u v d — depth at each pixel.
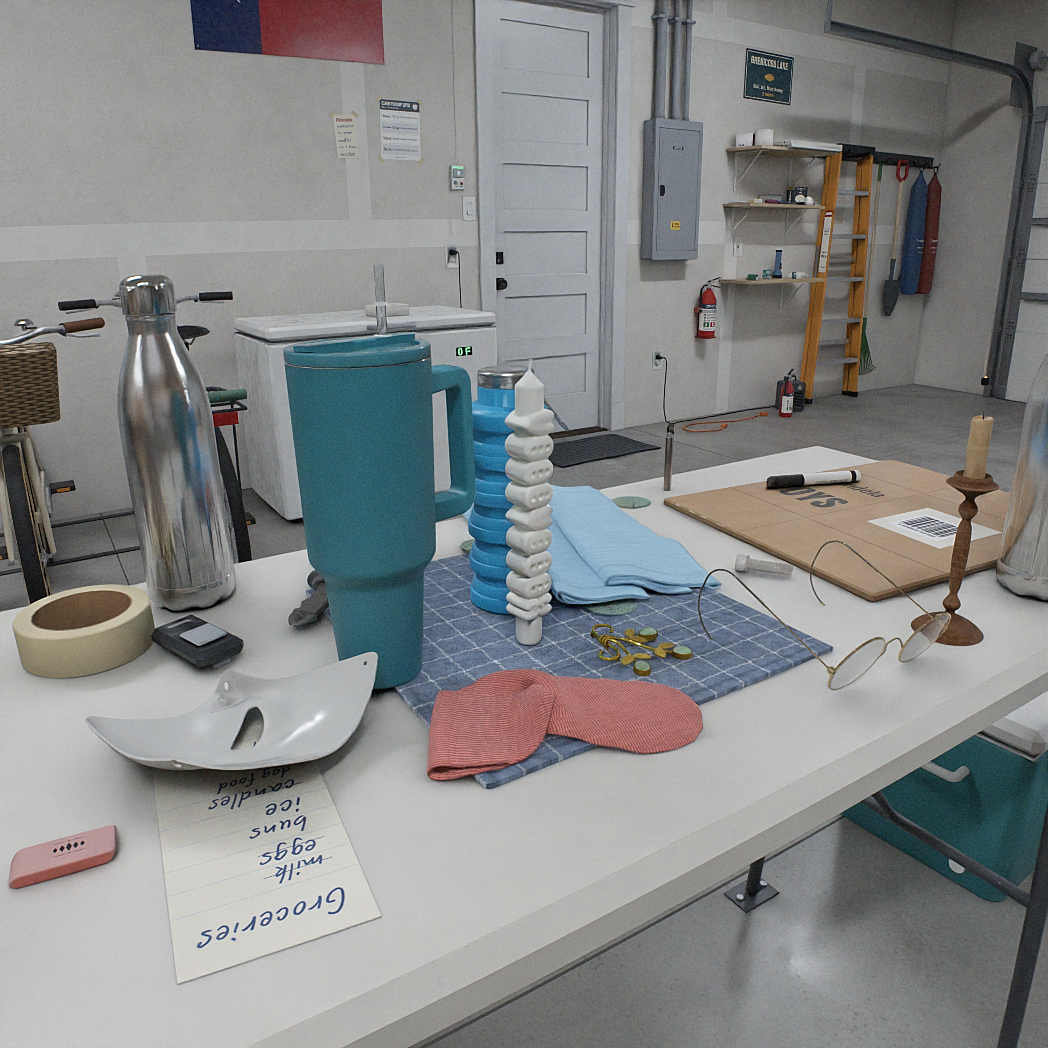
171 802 0.496
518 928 0.408
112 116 3.382
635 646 0.679
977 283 6.299
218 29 3.496
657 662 0.652
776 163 5.443
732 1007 1.306
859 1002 1.306
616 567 0.776
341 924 0.406
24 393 2.141
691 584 0.784
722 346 5.630
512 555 0.658
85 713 0.593
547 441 0.626
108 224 3.490
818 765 0.528
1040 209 5.739
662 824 0.477
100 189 3.436
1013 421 5.501
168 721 0.567
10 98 3.169
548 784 0.514
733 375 5.763
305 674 0.590
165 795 0.502
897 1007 1.293
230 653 0.661
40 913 0.410
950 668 0.643
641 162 4.870
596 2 4.423
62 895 0.422
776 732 0.565
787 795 0.506
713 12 4.846
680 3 4.633
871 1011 1.288
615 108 4.673
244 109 3.651
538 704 0.560
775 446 4.860
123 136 3.425
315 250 4.001
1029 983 1.067
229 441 4.034
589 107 4.688
